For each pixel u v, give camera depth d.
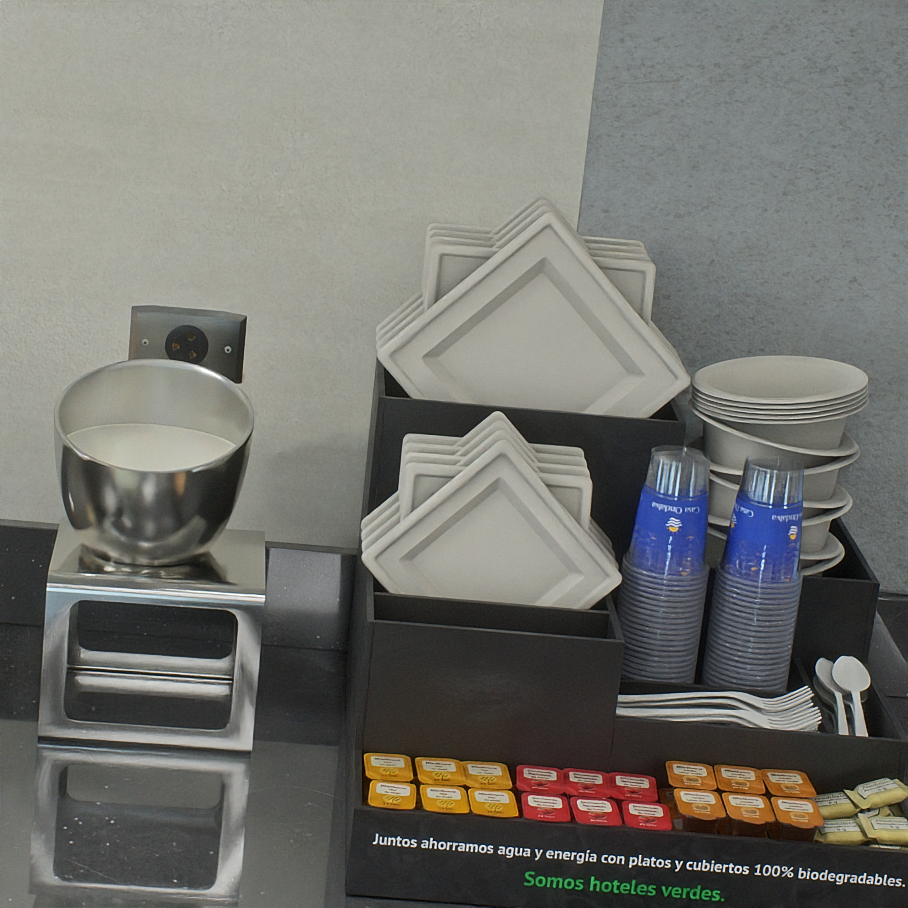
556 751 1.985
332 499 2.367
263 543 2.211
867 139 2.269
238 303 2.315
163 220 2.294
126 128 2.271
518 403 2.161
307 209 2.291
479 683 1.969
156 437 2.196
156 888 1.887
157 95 2.263
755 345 2.321
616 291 2.134
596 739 1.982
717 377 2.206
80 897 1.862
